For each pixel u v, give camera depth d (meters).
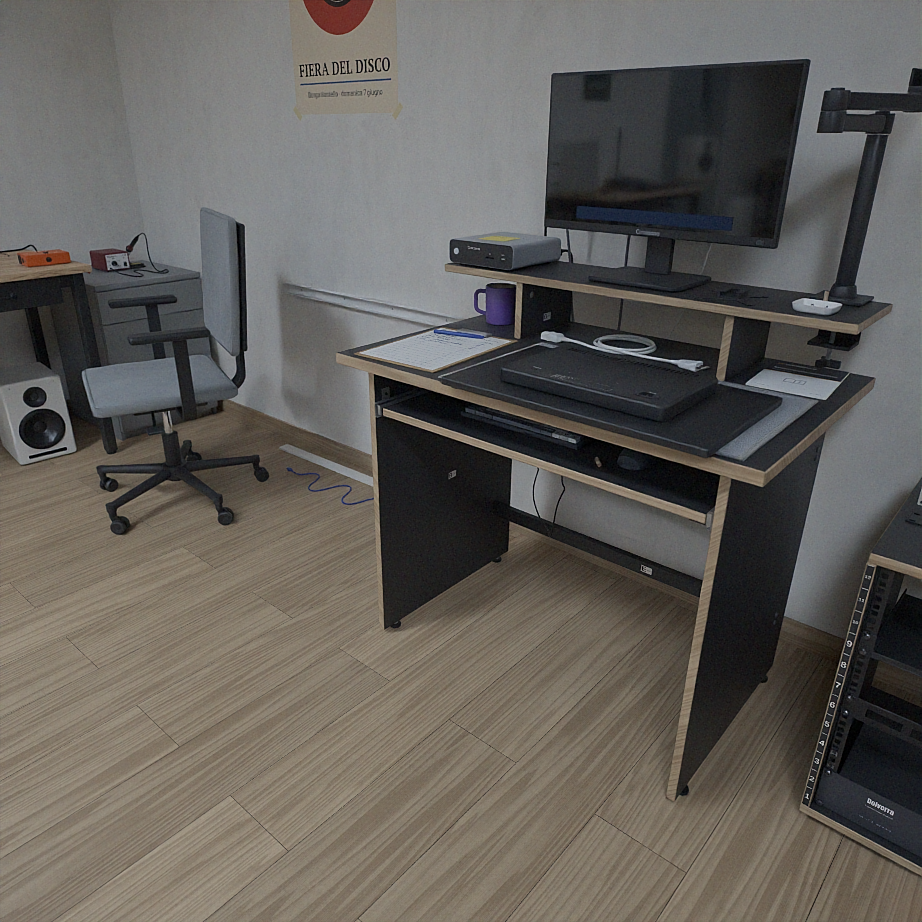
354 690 1.732
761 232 1.405
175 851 1.340
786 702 1.704
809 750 1.571
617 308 1.947
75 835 1.369
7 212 3.022
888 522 1.659
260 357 3.145
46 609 2.020
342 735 1.602
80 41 3.053
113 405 2.213
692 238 1.497
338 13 2.273
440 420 1.595
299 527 2.451
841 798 1.357
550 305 1.813
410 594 1.965
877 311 1.352
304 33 2.394
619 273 1.643
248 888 1.275
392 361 1.564
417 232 2.333
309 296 2.789
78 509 2.559
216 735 1.600
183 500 2.627
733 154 1.395
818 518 1.762
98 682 1.752
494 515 2.174
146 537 2.384
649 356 1.592
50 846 1.348
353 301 2.633
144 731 1.609
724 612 1.328
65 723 1.629
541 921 1.225
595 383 1.281
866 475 1.660
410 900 1.257
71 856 1.329
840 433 1.669
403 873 1.303
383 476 1.754
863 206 1.358
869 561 1.175
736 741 1.593
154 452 3.022
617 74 1.494
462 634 1.929
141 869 1.307
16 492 2.677
